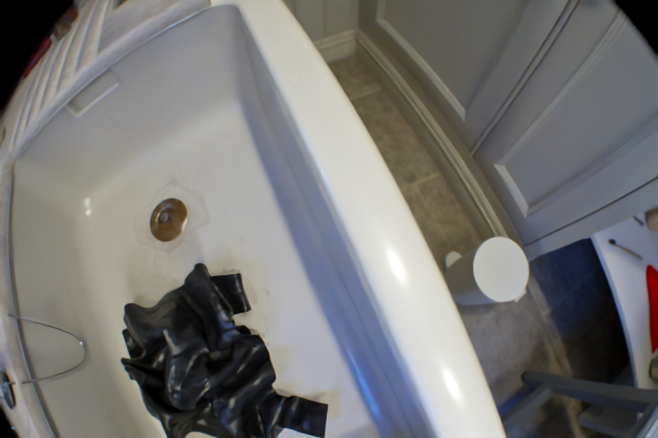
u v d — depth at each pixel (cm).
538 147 67.4
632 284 62.2
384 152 119.6
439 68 87.3
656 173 34.4
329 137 23.3
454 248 113.1
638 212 43.3
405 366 21.0
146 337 33.1
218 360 37.1
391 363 27.5
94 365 33.5
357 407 40.0
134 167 45.0
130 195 45.3
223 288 39.3
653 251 64.0
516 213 88.2
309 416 37.7
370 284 21.7
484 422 19.6
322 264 42.2
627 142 39.4
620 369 103.6
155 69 32.1
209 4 26.5
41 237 30.9
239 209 44.9
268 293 42.9
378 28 101.3
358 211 22.2
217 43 33.9
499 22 53.5
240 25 30.7
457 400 19.9
